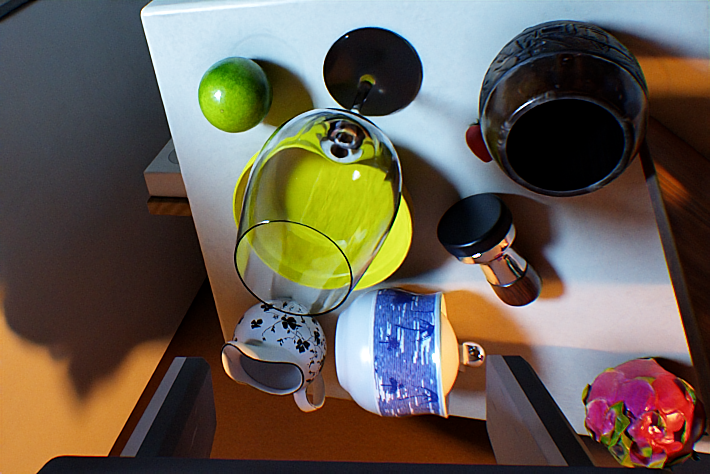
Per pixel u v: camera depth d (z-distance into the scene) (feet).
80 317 2.860
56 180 2.691
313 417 3.204
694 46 1.344
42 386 2.632
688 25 1.328
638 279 1.655
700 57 1.351
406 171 1.719
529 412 0.424
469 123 1.592
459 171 1.667
